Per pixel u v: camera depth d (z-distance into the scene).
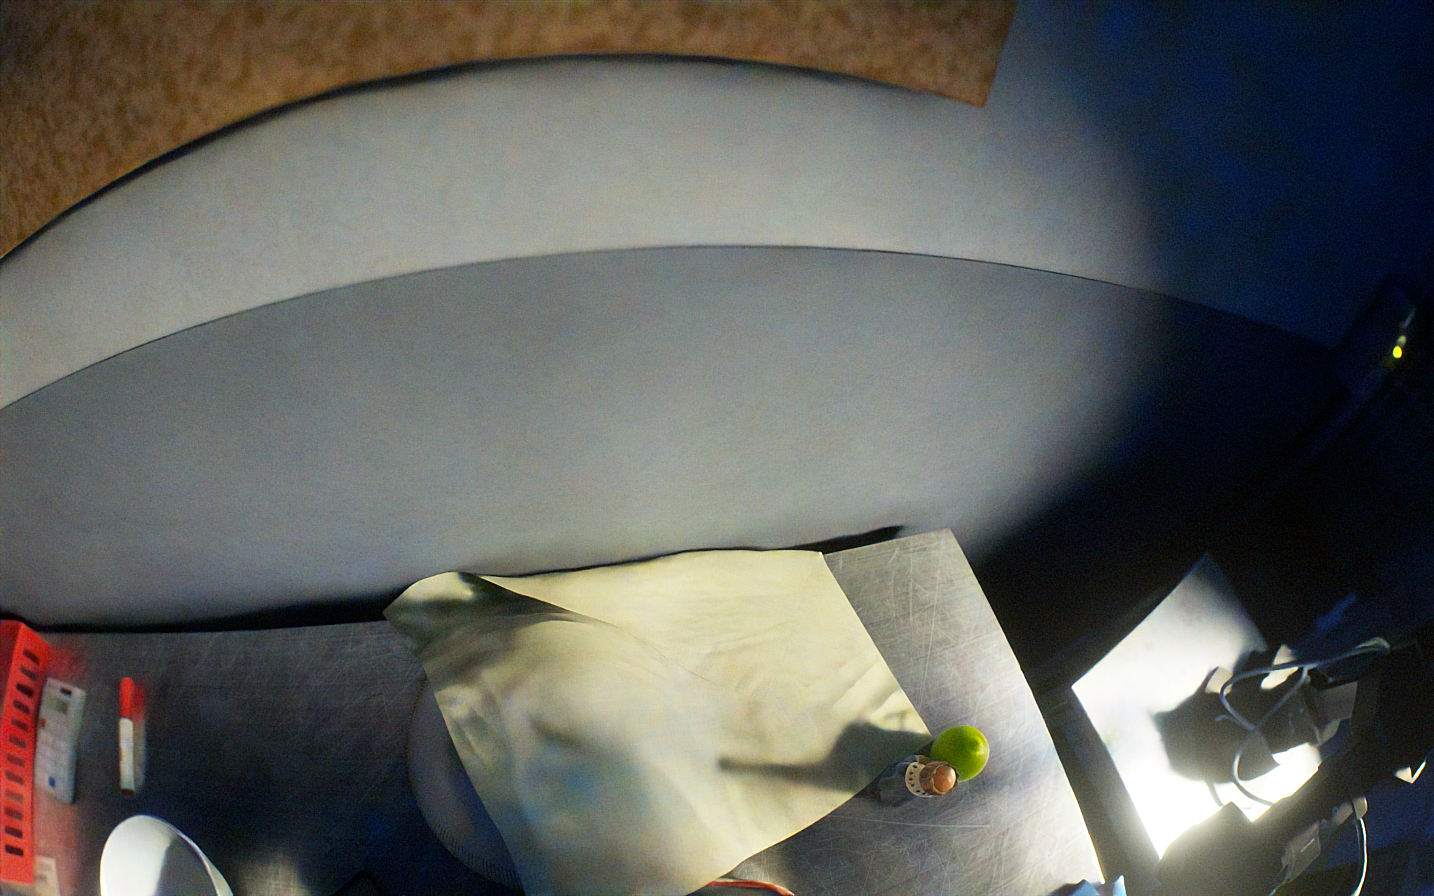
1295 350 0.552
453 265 0.215
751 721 0.396
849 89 0.189
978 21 0.140
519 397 0.291
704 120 0.191
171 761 0.259
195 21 0.064
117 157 0.081
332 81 0.111
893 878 0.315
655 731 0.322
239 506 0.283
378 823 0.294
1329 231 0.303
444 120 0.160
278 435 0.252
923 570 0.509
